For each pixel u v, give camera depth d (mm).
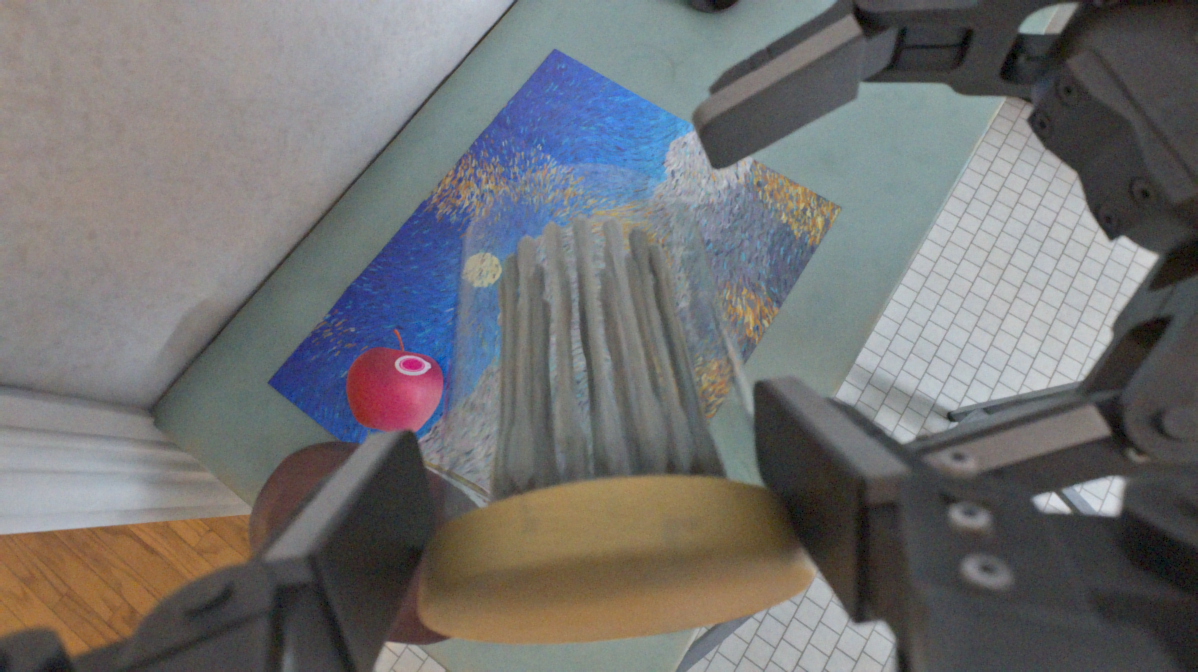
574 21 574
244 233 458
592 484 75
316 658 61
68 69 298
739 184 513
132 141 345
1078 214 1383
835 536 68
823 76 113
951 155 516
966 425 103
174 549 1222
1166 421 78
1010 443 87
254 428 463
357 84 471
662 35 565
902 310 1326
